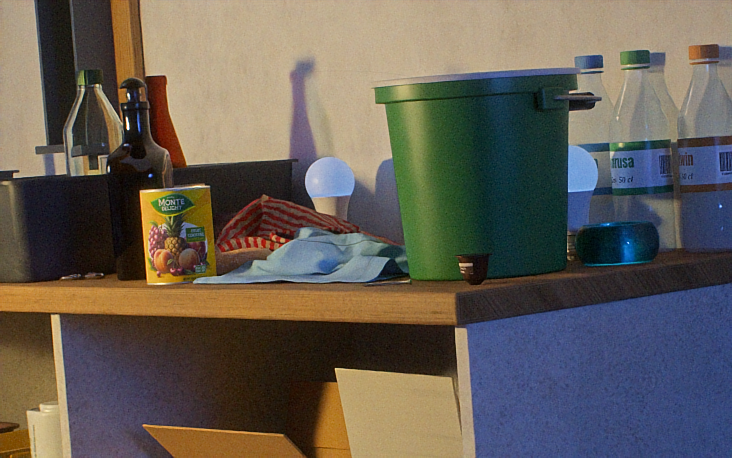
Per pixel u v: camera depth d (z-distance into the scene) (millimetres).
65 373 2427
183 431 2380
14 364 3154
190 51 2928
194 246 2289
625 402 2077
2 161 3312
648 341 2097
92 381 2452
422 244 2064
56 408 2554
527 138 2030
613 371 2064
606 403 2058
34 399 3179
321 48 2726
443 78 2002
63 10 3069
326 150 2742
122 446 2483
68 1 3074
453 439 2091
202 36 2905
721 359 2174
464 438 1949
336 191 2595
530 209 2041
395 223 2661
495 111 2015
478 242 2035
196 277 2292
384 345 2673
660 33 2311
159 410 2517
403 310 1960
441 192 2036
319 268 2208
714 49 2188
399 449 2168
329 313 2038
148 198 2288
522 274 2047
